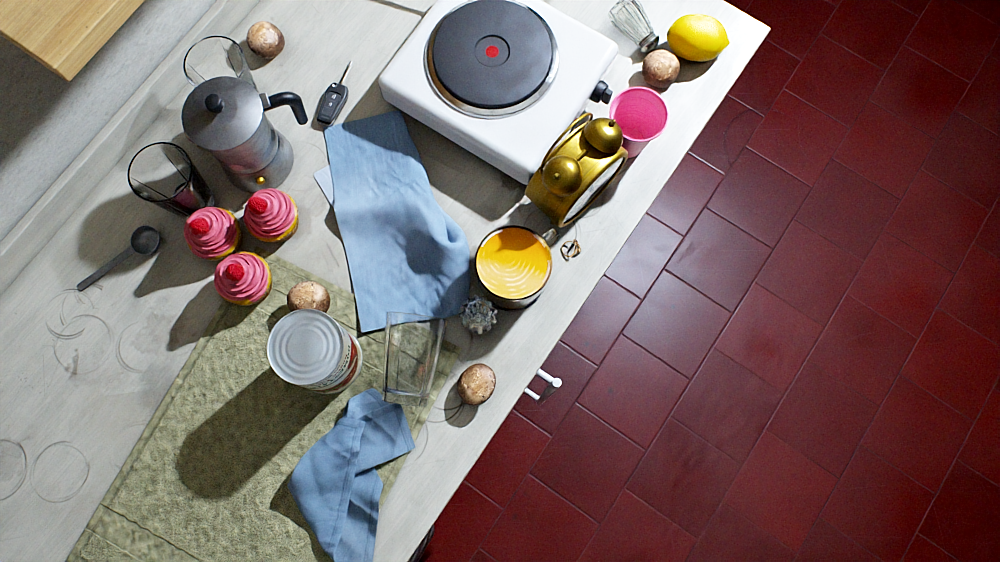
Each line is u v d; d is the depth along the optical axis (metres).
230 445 0.848
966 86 1.949
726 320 1.798
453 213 0.919
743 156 1.902
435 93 0.889
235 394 0.862
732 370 1.769
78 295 0.895
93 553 0.820
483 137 0.875
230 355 0.873
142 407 0.862
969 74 1.957
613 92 0.959
